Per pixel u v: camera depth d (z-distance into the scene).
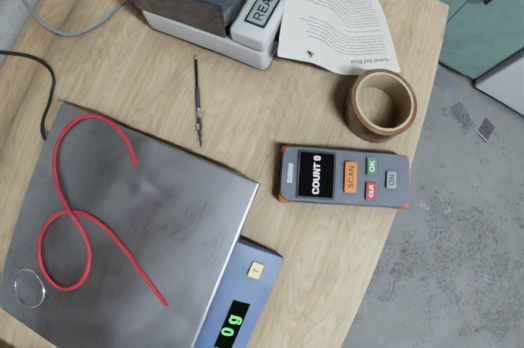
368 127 0.377
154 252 0.352
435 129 1.329
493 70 1.167
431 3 0.452
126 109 0.429
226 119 0.427
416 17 0.448
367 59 0.437
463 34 1.036
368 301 1.243
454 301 1.239
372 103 0.430
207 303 0.346
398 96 0.411
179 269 0.350
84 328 0.340
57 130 0.369
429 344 1.217
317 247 0.408
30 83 0.435
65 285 0.346
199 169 0.363
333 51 0.412
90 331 0.340
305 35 0.368
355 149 0.422
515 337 1.211
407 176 0.388
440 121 1.333
